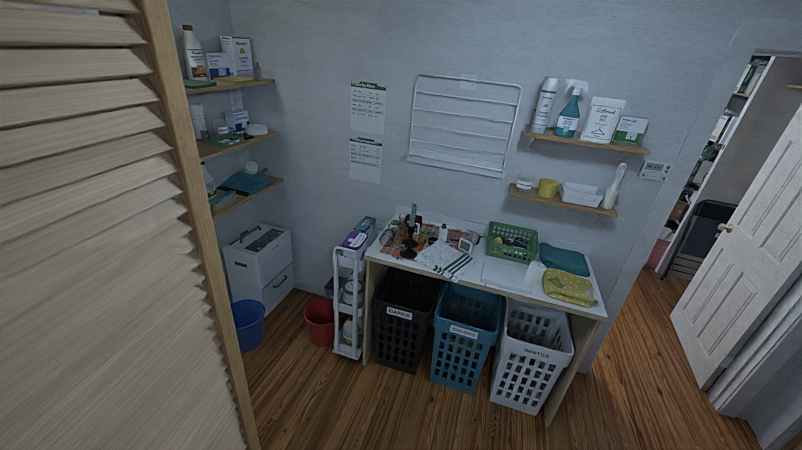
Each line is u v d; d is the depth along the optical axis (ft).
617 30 4.816
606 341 8.463
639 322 9.184
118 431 1.282
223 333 1.774
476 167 6.237
